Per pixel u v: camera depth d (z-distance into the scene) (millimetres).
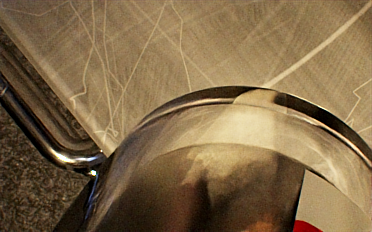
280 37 262
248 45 261
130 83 260
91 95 260
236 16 262
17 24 260
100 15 261
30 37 260
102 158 379
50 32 260
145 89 260
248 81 261
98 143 261
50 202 1153
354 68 262
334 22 262
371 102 261
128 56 260
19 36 261
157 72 260
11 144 1156
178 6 262
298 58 262
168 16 261
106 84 260
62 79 260
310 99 261
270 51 261
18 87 380
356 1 263
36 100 382
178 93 260
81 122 261
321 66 262
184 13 262
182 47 261
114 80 260
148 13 261
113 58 260
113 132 259
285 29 262
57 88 261
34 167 1155
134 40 261
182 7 262
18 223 1150
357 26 262
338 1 263
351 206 124
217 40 261
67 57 260
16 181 1153
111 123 259
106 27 261
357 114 261
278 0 262
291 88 261
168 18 261
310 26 262
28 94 381
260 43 262
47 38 260
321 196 122
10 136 1156
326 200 122
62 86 260
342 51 262
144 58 261
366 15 263
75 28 261
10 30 262
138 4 261
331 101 261
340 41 262
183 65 261
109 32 261
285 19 262
